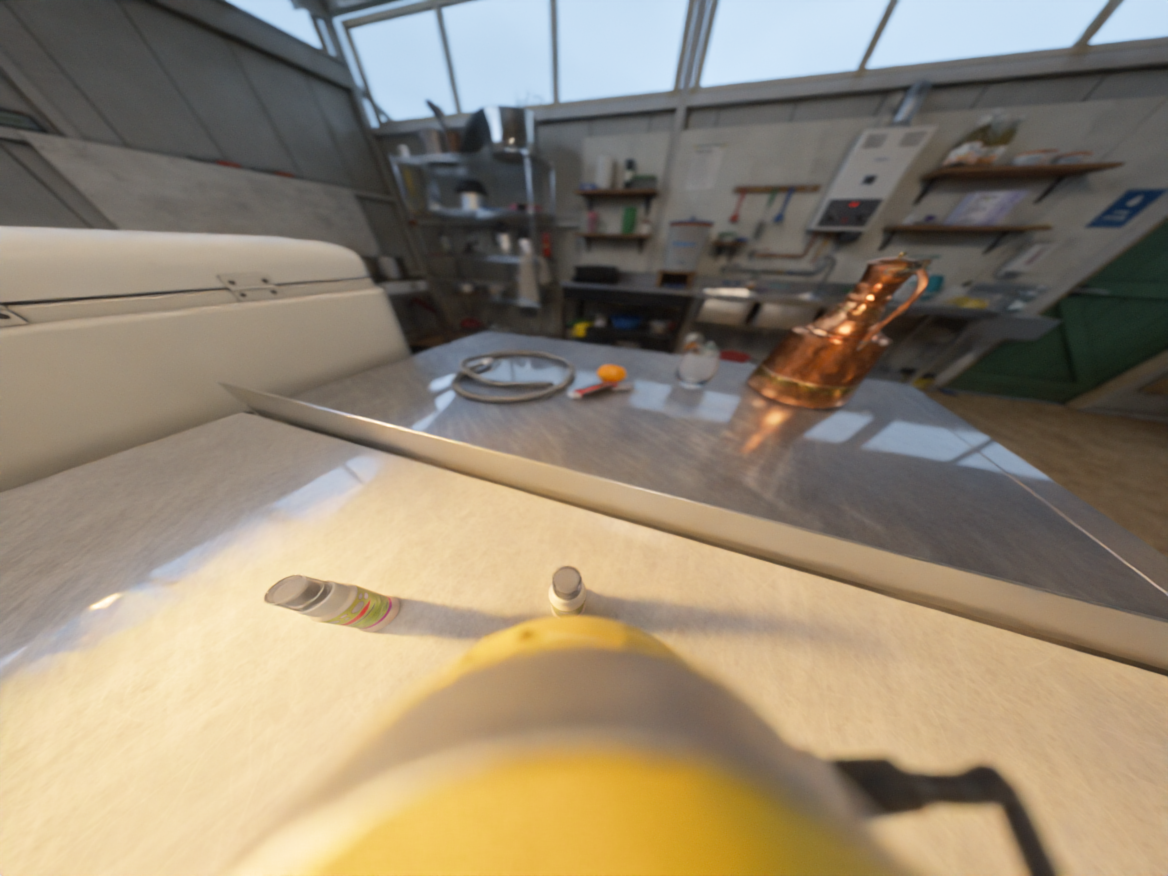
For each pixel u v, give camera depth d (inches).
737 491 13.54
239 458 14.45
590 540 11.01
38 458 13.33
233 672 7.35
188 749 6.23
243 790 5.79
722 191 77.60
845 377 18.98
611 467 14.75
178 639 7.91
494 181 95.14
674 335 95.23
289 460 14.44
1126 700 7.42
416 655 7.77
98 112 55.97
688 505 10.06
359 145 94.38
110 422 14.75
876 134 59.88
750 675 7.62
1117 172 57.15
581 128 79.03
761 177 73.36
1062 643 8.94
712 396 22.48
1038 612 8.22
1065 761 6.47
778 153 69.51
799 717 6.96
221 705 6.82
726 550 10.85
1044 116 55.33
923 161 63.61
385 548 10.46
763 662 7.88
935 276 67.10
